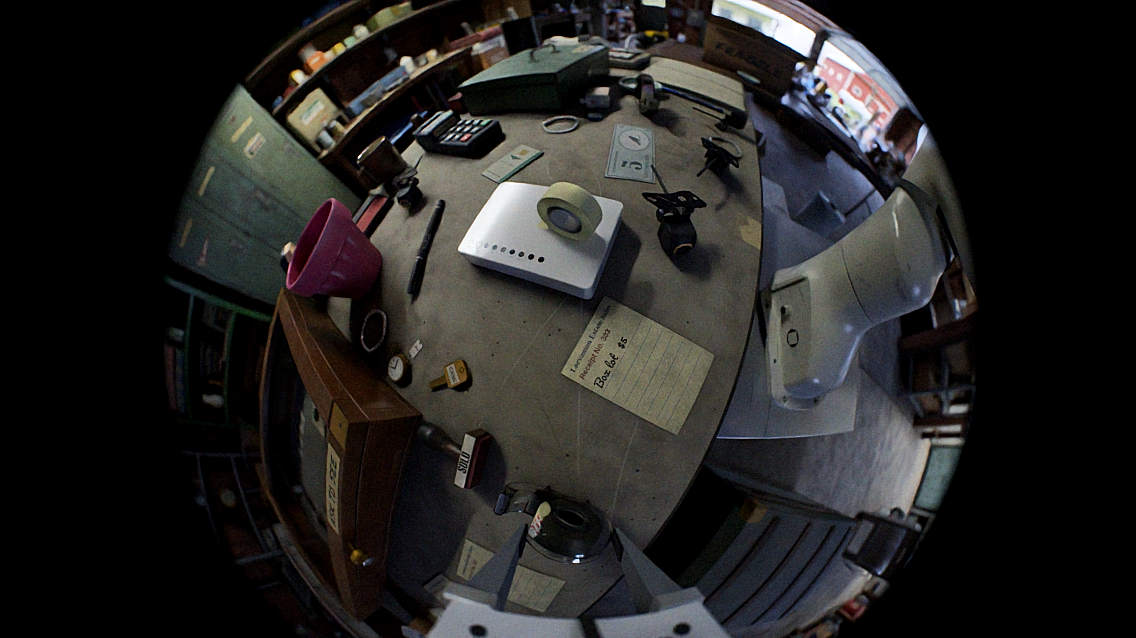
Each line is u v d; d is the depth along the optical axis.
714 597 0.240
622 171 0.258
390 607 0.133
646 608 0.052
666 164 0.257
